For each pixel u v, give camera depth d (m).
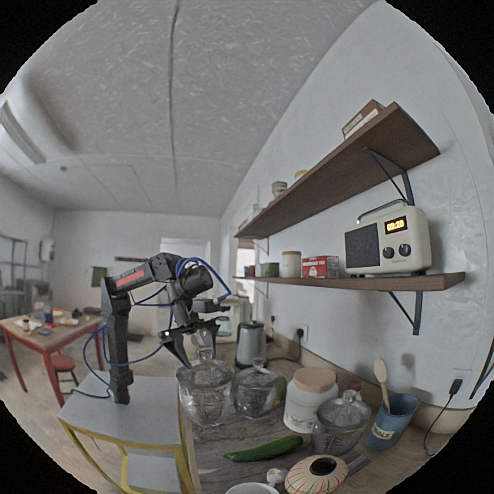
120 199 2.937
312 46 0.620
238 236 1.471
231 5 0.377
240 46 0.683
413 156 0.332
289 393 0.420
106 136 1.352
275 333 1.174
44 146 1.130
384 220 0.369
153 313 3.473
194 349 1.024
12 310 1.490
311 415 0.354
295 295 1.021
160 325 4.243
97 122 1.136
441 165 0.281
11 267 1.626
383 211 0.508
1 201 1.203
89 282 3.181
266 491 0.132
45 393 0.711
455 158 0.226
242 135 1.540
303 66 0.789
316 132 0.862
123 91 0.903
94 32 0.271
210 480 0.181
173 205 3.338
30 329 0.788
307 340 0.858
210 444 0.317
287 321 1.076
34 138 0.924
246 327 0.853
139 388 0.557
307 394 0.387
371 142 0.336
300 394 0.395
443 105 0.193
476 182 0.173
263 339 0.848
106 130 1.272
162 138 1.531
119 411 0.382
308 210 0.833
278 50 0.695
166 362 2.357
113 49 0.508
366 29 0.292
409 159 0.350
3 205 1.284
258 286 1.607
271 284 1.350
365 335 0.530
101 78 0.709
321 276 0.605
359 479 0.099
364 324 0.545
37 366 1.026
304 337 0.873
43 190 2.081
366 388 0.440
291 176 1.140
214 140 1.612
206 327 0.445
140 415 0.399
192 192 2.790
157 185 2.512
